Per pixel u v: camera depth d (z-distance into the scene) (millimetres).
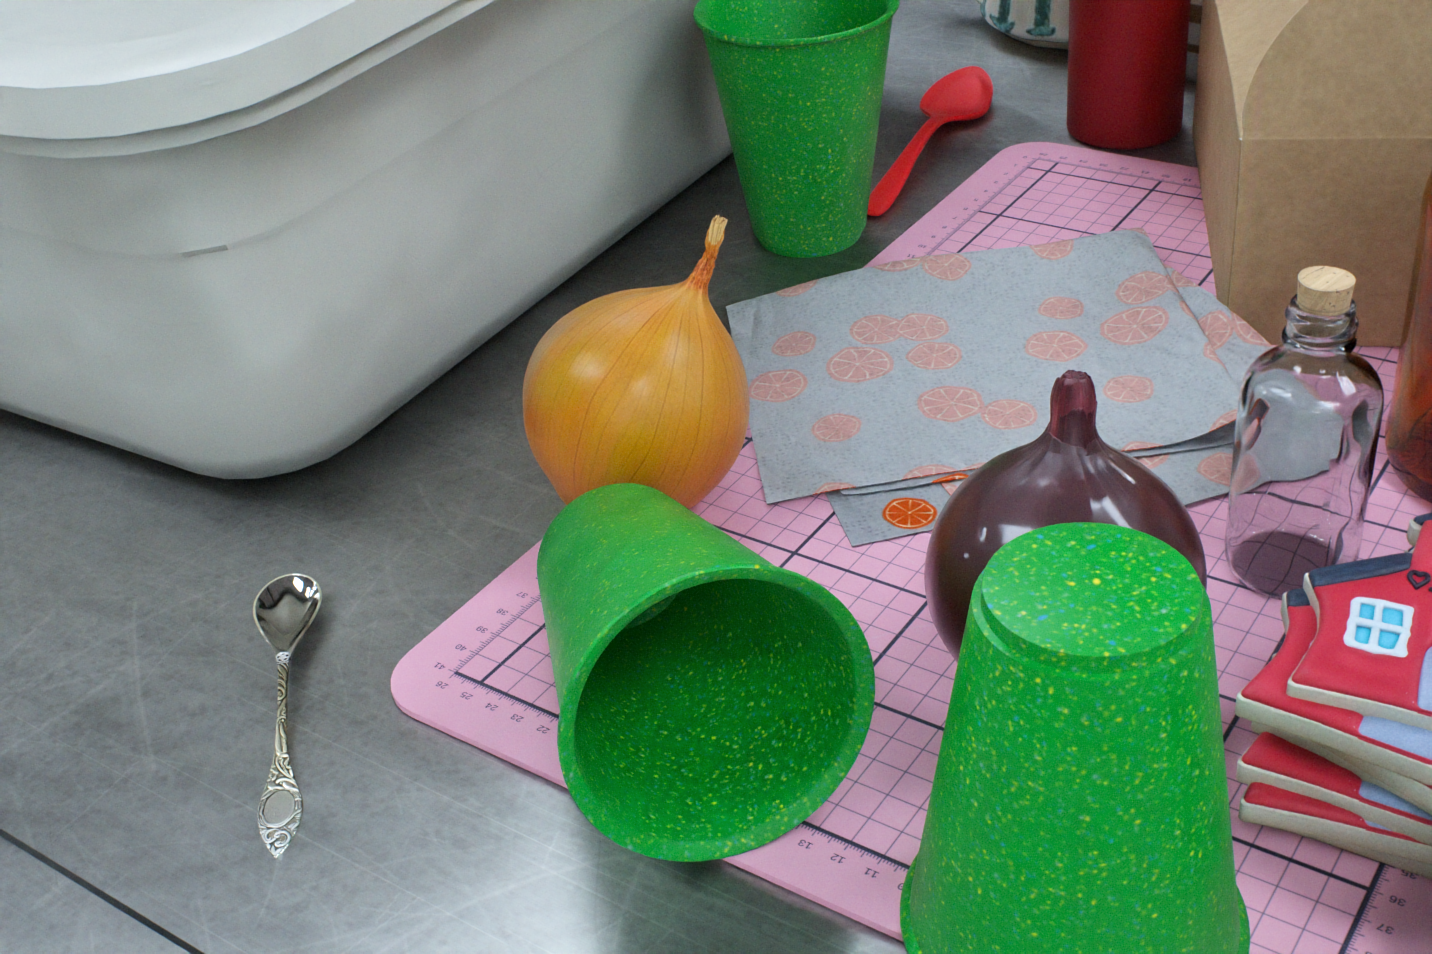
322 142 540
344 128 547
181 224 520
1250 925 408
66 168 515
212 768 493
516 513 587
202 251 530
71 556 590
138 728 510
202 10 511
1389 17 560
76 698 525
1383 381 600
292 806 475
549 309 709
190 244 525
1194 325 619
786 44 653
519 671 512
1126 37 756
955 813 377
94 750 504
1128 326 637
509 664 515
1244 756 426
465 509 592
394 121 567
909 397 612
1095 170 766
